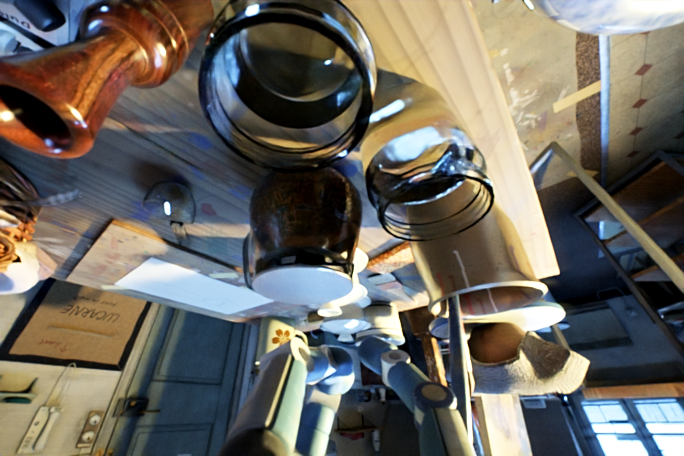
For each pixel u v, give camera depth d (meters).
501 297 0.249
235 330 2.390
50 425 1.285
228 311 0.621
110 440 1.465
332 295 0.214
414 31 0.156
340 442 2.690
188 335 2.070
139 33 0.087
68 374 1.459
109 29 0.084
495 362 0.338
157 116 0.203
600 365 2.415
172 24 0.098
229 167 0.251
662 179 1.145
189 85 0.183
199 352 2.075
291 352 0.105
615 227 1.597
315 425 0.124
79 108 0.062
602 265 2.084
